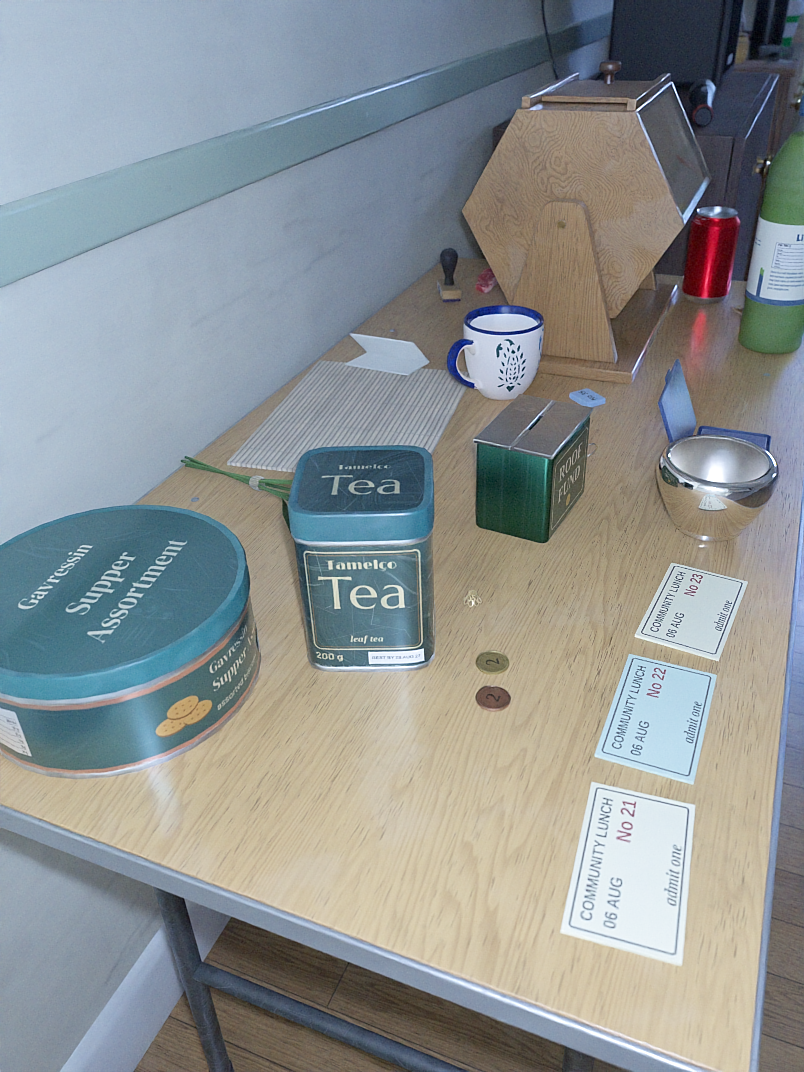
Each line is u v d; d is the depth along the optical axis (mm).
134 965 1075
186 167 861
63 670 531
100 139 774
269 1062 1093
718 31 1888
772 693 615
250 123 976
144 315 871
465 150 1599
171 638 553
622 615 692
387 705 617
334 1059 1093
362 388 1060
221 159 910
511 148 1008
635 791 548
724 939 465
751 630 672
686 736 581
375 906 488
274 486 835
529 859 509
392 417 991
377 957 468
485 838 522
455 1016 1132
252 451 934
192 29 859
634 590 718
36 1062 933
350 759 577
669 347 1145
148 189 817
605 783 554
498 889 494
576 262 1020
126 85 791
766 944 462
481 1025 1122
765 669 635
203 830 534
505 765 569
